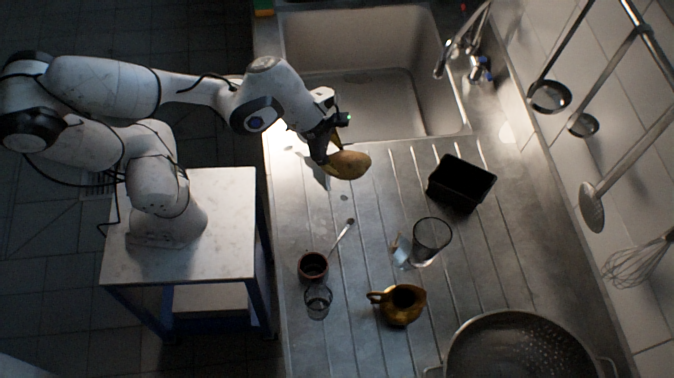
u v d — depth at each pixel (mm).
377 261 1474
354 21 2024
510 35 1688
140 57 3026
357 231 1519
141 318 1817
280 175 1609
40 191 2586
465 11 1834
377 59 2227
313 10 1967
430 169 1628
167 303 2094
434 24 1939
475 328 1292
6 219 2508
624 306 1258
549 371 1293
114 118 2812
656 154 1092
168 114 2831
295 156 1644
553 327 1254
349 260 1474
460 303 1419
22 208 2537
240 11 3224
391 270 1461
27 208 2538
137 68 1018
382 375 1324
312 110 1168
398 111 2174
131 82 992
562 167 1468
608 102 1233
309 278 1357
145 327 2263
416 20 2044
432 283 1445
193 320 2062
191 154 2706
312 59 2181
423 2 1996
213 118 2821
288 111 1150
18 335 2235
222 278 1503
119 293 1569
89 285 2352
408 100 2202
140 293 2337
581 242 1383
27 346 2213
